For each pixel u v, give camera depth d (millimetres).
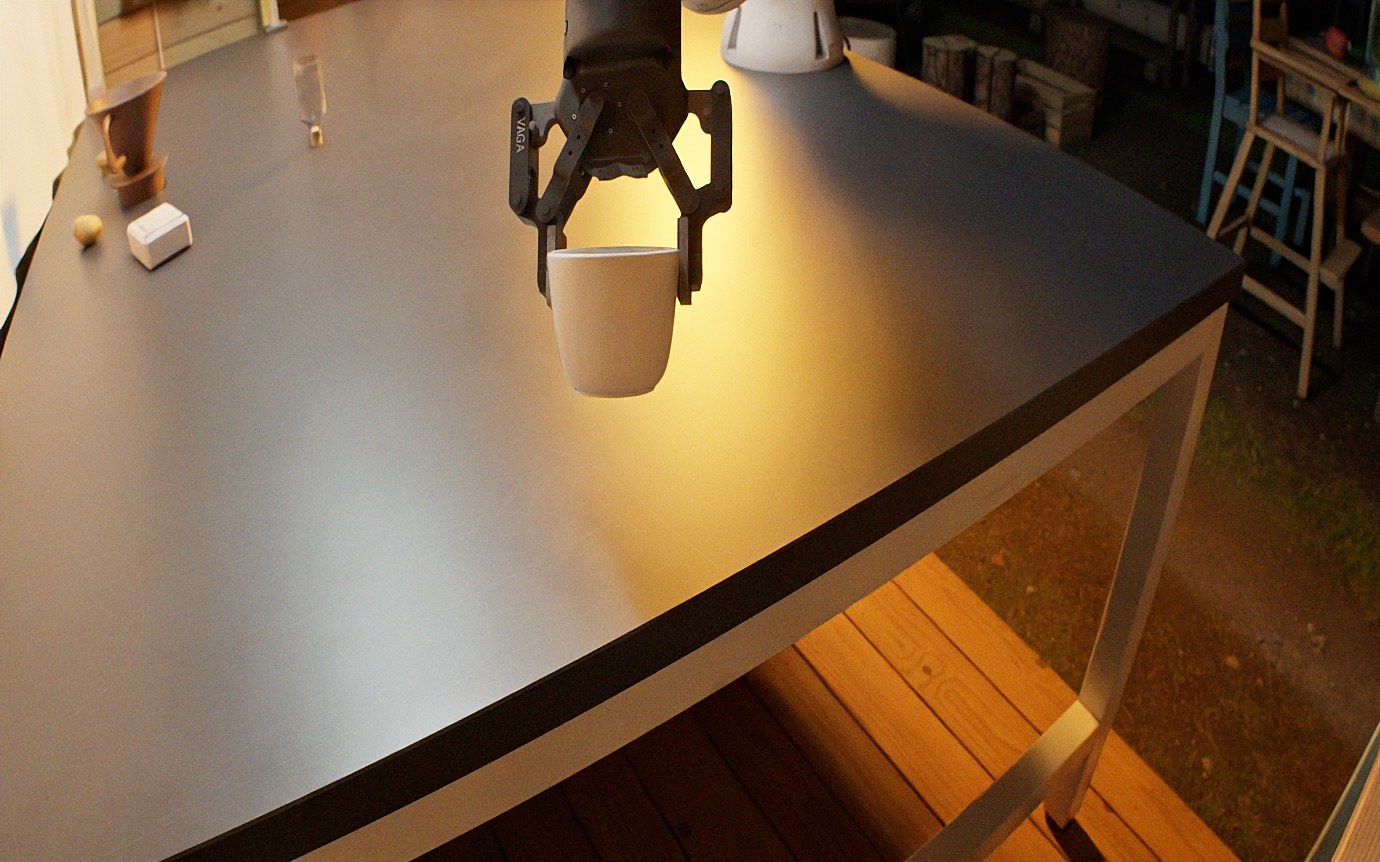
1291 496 1774
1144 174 3328
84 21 1513
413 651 467
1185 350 808
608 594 498
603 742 515
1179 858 1173
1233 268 801
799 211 870
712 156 495
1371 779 342
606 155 504
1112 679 1081
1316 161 1926
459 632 478
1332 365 2237
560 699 466
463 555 523
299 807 394
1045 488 1864
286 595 497
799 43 1222
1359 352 2298
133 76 2049
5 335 1096
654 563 515
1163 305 735
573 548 526
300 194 980
